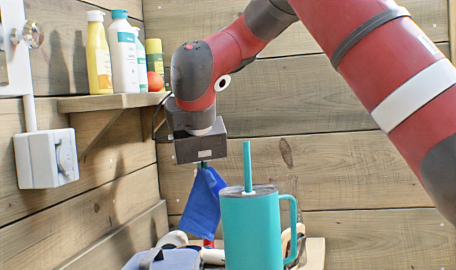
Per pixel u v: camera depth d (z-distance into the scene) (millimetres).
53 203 912
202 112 1025
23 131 839
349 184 1330
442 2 1245
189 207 1176
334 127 1324
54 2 956
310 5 603
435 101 533
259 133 1364
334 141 1327
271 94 1348
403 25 561
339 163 1330
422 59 546
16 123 822
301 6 618
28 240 835
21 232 818
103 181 1107
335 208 1343
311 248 1263
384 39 555
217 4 1354
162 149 1422
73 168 862
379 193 1317
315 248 1261
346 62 584
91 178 1055
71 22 1014
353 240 1342
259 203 730
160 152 1424
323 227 1354
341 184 1334
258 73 1349
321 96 1323
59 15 971
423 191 1295
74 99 931
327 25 590
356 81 582
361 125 1310
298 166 1352
